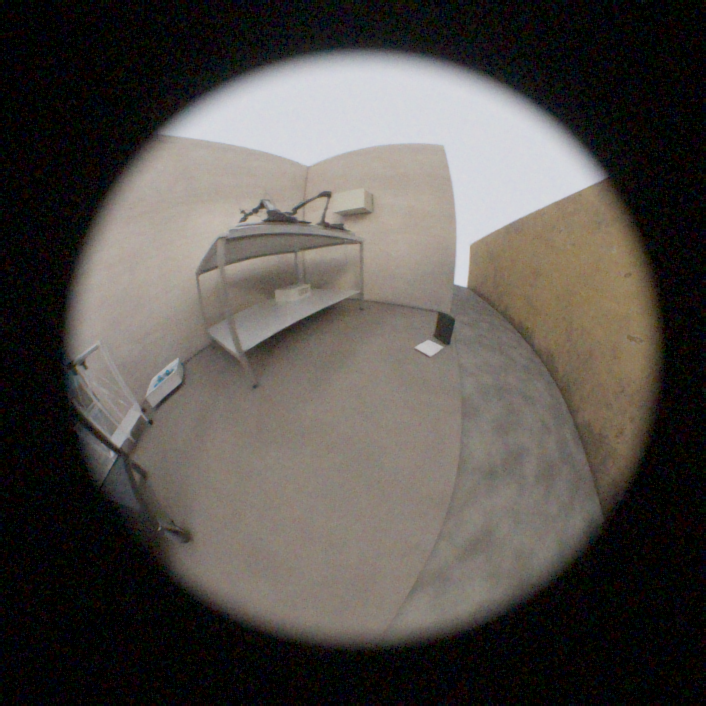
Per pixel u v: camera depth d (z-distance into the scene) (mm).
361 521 274
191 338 958
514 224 1117
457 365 981
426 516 263
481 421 603
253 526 153
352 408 714
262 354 1089
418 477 413
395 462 480
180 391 580
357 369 963
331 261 2203
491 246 2564
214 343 1262
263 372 908
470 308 2473
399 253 1785
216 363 951
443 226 1352
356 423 642
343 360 1042
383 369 963
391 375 916
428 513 273
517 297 1691
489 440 495
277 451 484
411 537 196
